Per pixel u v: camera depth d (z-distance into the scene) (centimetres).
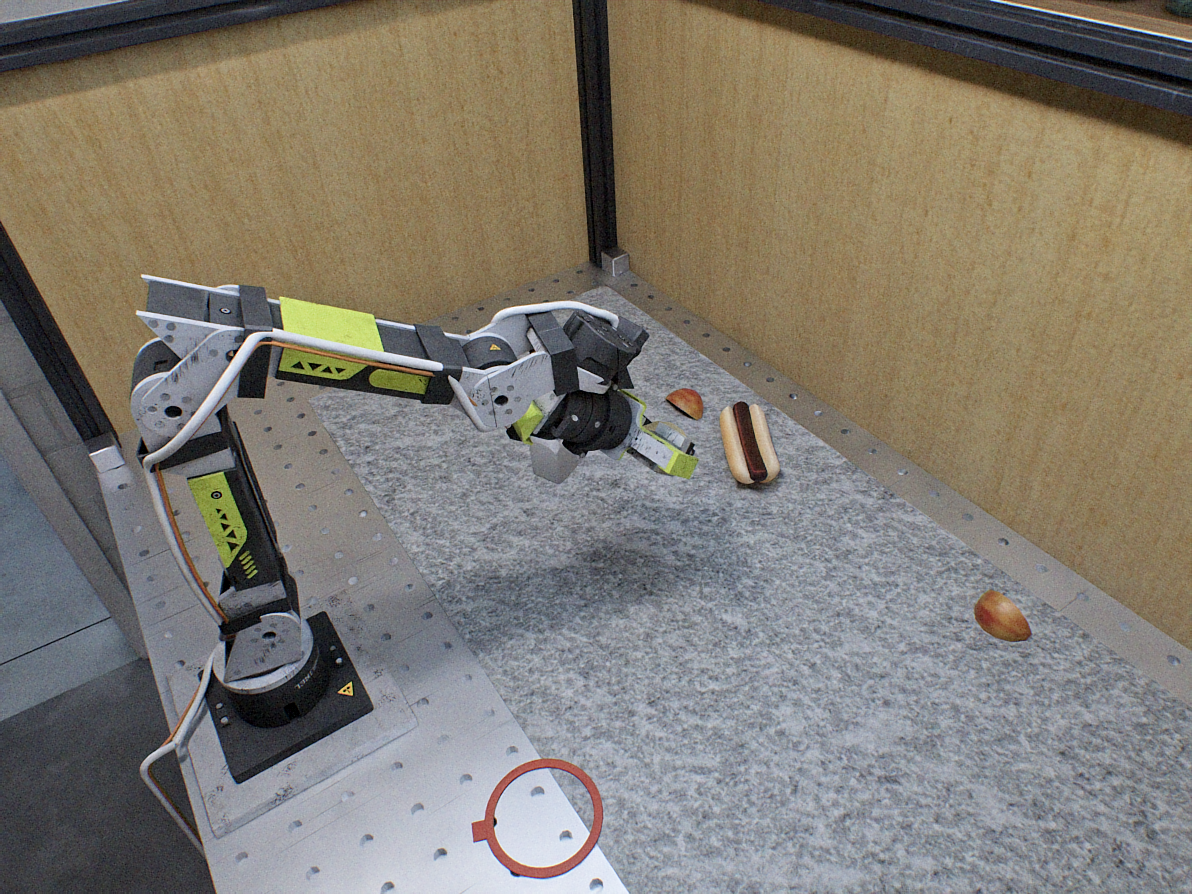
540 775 82.2
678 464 77.4
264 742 83.0
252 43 110.1
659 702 87.3
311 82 116.5
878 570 98.9
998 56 77.0
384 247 135.3
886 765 80.8
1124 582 92.2
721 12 110.3
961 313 96.6
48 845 173.4
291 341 60.3
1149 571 89.0
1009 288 90.0
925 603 95.0
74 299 114.2
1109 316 81.9
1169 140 71.4
